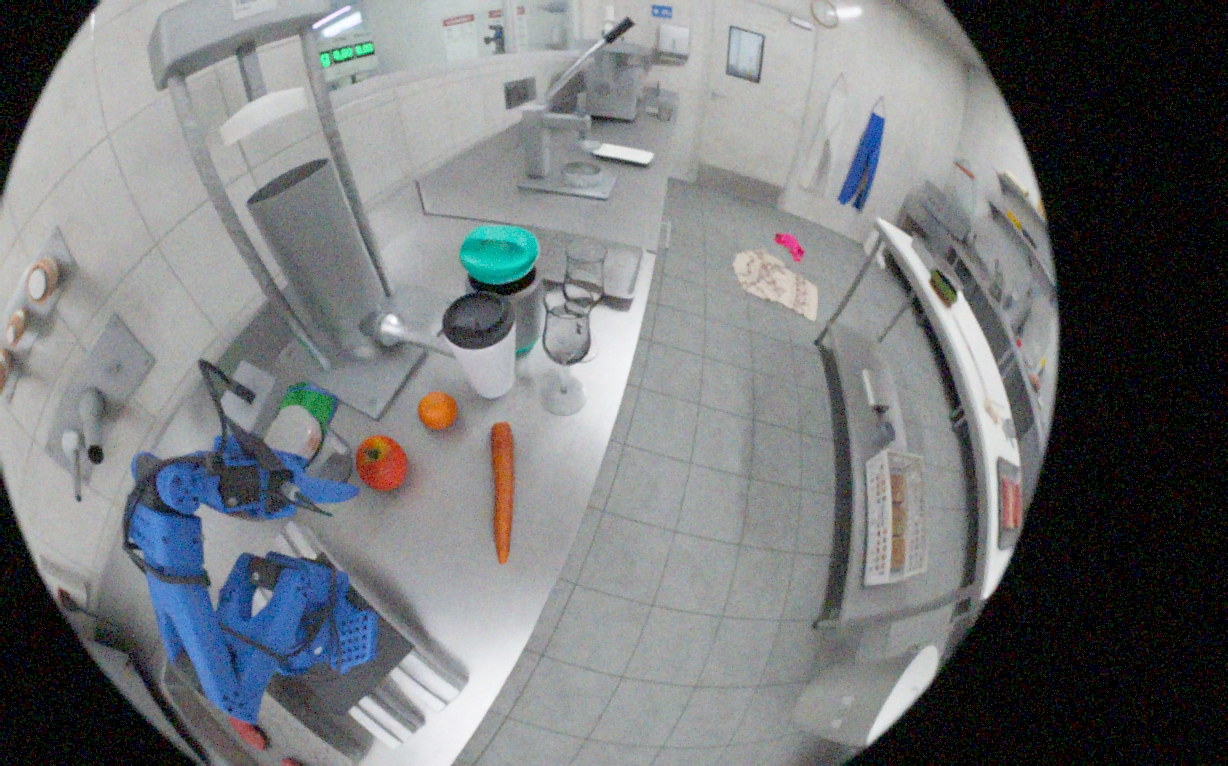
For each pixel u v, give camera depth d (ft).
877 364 3.668
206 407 1.254
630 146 3.816
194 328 1.171
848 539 2.504
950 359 1.275
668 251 7.070
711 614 2.500
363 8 8.103
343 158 1.275
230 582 0.419
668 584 2.887
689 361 5.009
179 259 1.001
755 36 12.048
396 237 2.504
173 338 1.049
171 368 1.052
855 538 2.078
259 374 0.485
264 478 0.511
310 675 0.528
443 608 0.877
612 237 2.272
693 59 6.666
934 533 1.573
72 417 0.400
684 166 9.481
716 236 7.483
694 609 2.599
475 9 7.630
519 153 3.695
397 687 0.638
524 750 1.527
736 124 7.539
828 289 5.971
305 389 1.495
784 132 6.814
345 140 1.762
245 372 0.484
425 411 1.308
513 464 1.210
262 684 0.237
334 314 1.414
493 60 3.017
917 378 3.814
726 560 2.927
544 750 1.516
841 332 4.263
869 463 2.557
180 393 1.117
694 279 6.361
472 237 1.301
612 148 3.627
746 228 7.792
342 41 1.810
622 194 2.760
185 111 0.504
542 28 7.666
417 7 7.888
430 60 9.691
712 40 5.906
